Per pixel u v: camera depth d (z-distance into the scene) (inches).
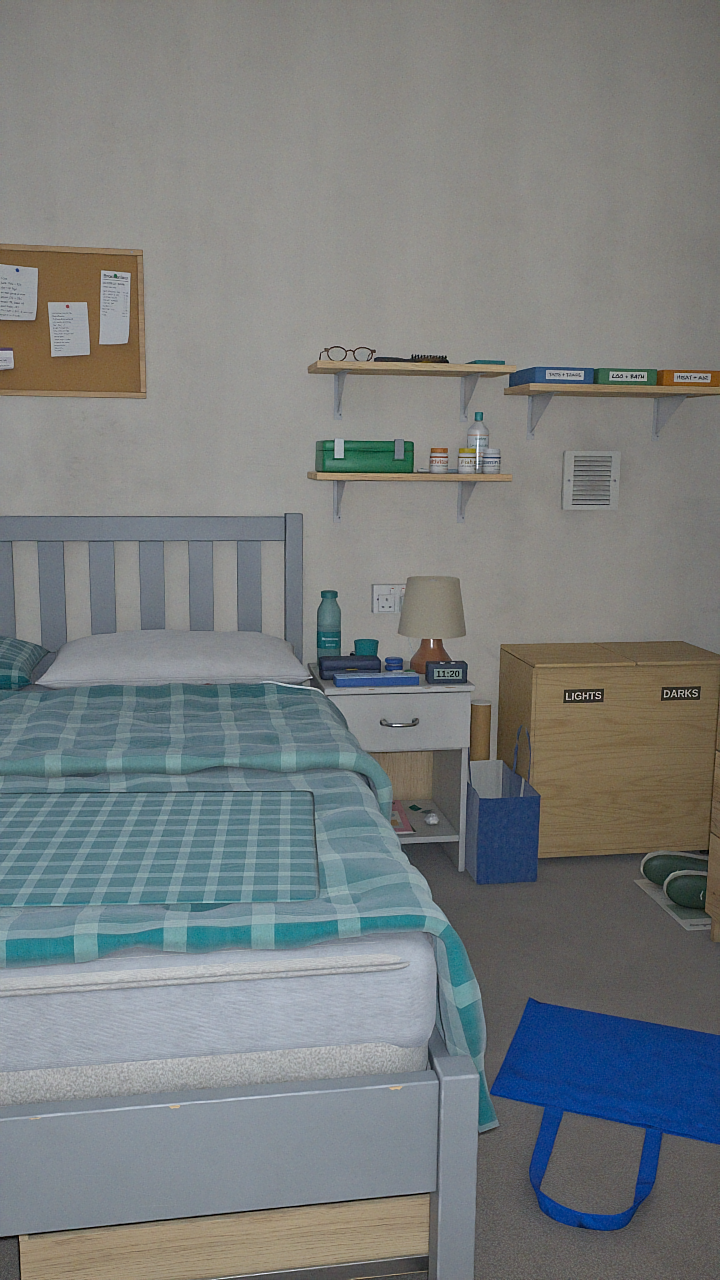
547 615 134.36
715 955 102.83
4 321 118.10
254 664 109.01
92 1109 51.73
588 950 103.51
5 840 65.84
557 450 130.96
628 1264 63.48
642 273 128.92
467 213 124.46
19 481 121.59
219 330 122.26
